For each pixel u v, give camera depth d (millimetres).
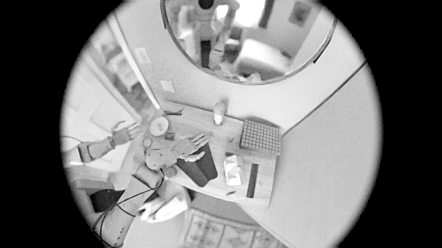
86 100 571
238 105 537
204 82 460
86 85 530
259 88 403
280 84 350
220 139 561
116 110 1000
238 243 960
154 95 653
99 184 264
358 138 153
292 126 533
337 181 185
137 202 245
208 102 585
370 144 116
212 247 919
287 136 560
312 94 322
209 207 1165
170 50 335
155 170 329
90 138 696
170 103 636
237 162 395
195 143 489
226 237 995
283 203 386
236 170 361
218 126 592
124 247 698
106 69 1584
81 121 560
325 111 299
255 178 487
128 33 259
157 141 523
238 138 571
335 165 210
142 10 183
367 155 119
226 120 613
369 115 125
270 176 494
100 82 691
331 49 165
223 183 467
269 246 932
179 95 595
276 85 361
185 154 434
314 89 300
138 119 1501
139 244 784
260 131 524
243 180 384
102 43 2163
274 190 505
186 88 526
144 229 905
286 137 568
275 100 427
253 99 468
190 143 475
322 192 222
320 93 300
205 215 1109
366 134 130
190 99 604
